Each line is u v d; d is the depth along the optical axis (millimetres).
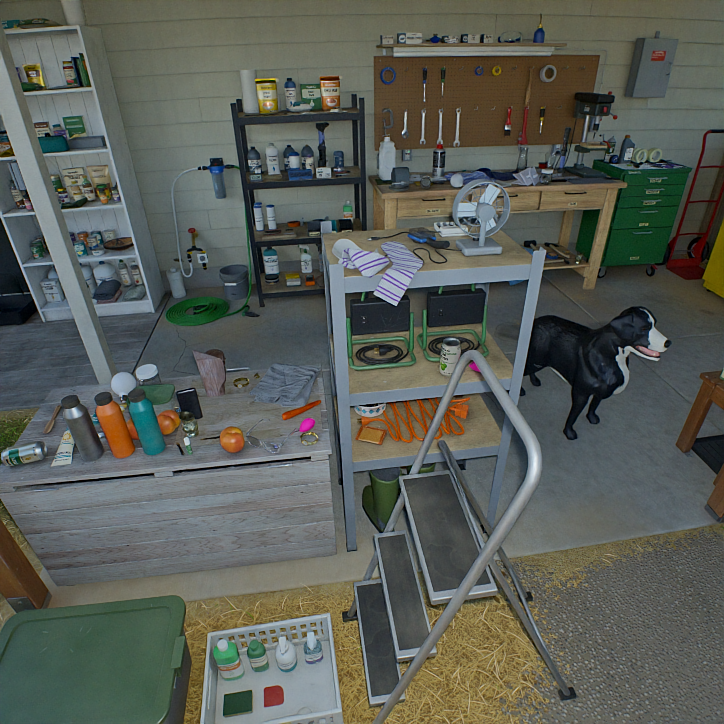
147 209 3829
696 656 1559
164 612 1445
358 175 3510
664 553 1901
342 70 3500
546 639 1634
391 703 1233
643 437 2486
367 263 1314
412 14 3365
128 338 3509
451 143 3823
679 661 1549
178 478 1581
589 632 1647
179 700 1400
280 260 4212
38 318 3833
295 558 1888
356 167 3774
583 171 3763
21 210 3371
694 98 3924
